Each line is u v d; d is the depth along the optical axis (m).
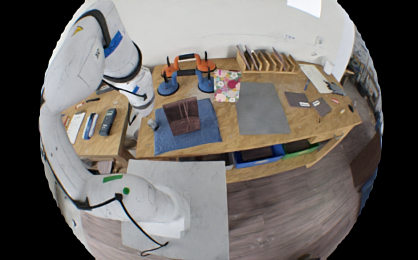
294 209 1.053
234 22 0.685
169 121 0.475
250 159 1.143
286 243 0.865
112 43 0.152
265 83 0.722
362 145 1.324
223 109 0.626
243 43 0.799
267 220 1.030
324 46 0.771
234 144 0.532
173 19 0.632
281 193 1.161
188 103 0.442
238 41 0.787
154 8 0.554
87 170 0.188
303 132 0.552
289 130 0.556
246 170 1.113
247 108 0.624
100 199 0.149
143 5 0.520
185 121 0.495
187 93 0.685
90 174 0.185
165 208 0.253
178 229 0.298
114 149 0.496
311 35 0.716
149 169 0.465
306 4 0.522
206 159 1.142
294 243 0.845
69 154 0.143
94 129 0.551
